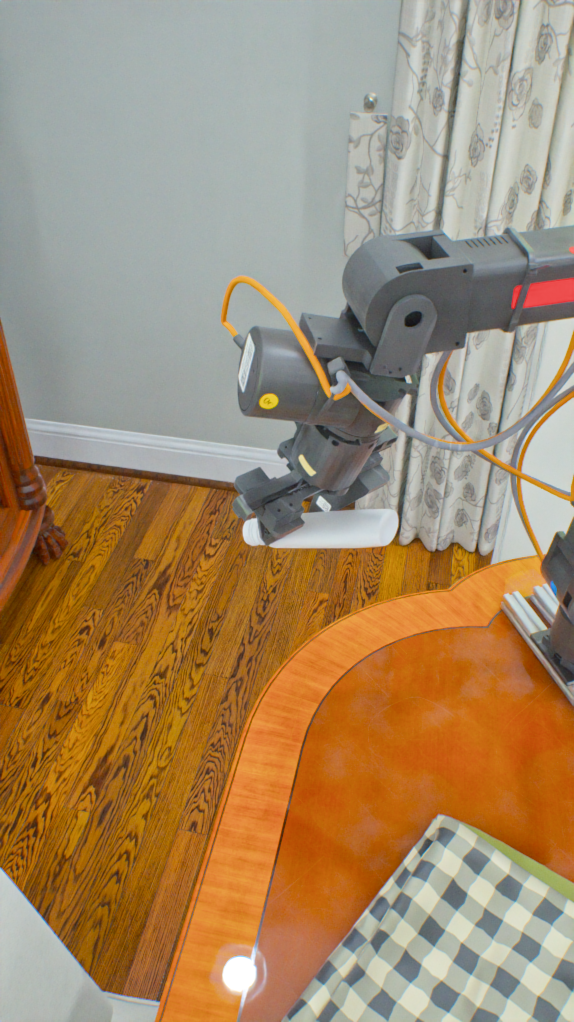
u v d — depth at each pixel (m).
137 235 1.928
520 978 0.603
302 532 0.699
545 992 0.596
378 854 0.713
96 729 1.710
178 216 1.877
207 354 2.092
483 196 1.551
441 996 0.604
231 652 1.869
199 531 2.187
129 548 2.135
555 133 1.494
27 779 1.620
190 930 0.664
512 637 0.903
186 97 1.710
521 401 1.842
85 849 1.510
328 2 1.549
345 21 1.563
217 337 2.054
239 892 0.687
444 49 1.421
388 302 0.521
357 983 0.601
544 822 0.736
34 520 1.977
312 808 0.746
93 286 2.038
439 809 0.746
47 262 2.023
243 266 1.920
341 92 1.642
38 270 2.042
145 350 2.124
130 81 1.714
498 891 0.649
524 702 0.836
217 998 0.626
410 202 1.625
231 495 2.304
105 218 1.918
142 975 1.346
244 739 0.802
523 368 1.764
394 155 1.566
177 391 2.184
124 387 2.212
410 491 2.015
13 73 1.755
